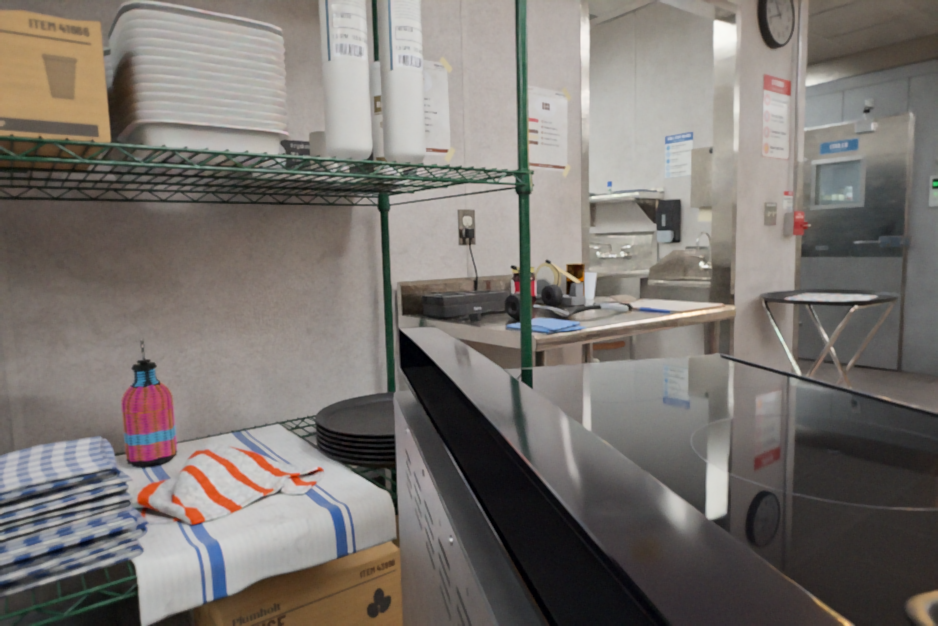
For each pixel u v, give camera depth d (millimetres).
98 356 1380
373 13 1645
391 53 1100
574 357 2320
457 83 1912
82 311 1356
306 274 1660
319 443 1291
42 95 769
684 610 201
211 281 1515
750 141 2956
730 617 197
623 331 1517
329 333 1713
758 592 210
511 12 2021
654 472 555
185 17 870
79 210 1339
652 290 4013
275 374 1628
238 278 1553
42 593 1348
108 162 793
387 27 1097
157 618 853
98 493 852
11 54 748
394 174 1342
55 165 981
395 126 1113
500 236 2060
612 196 3898
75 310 1348
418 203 1857
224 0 1487
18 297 1285
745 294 3027
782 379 904
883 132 4820
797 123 3153
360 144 1057
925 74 4611
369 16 1718
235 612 1047
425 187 1446
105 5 1341
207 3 1464
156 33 854
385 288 1725
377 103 1324
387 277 1721
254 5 1530
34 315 1304
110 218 1375
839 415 716
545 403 450
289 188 1403
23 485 797
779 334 2911
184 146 897
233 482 1109
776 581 216
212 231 1508
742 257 2986
